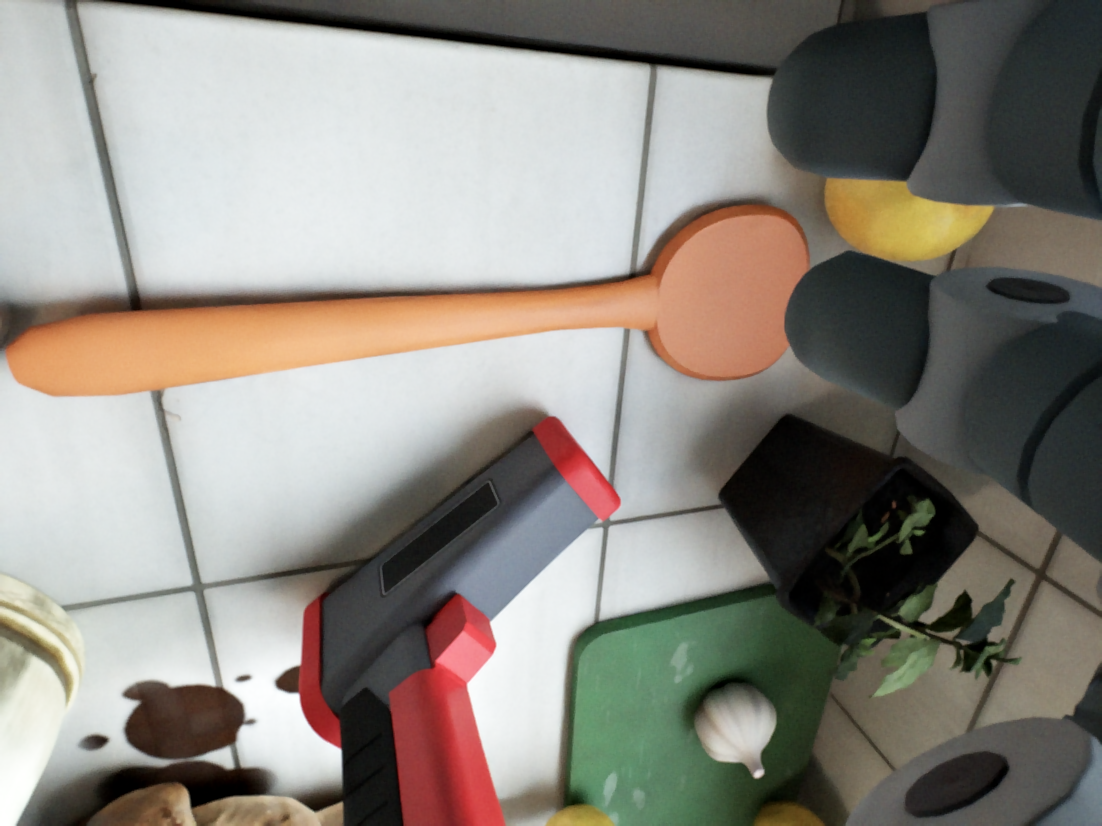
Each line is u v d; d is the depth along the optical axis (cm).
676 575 38.6
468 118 24.3
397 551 28.7
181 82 20.9
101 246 22.0
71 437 24.1
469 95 24.0
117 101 20.6
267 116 22.1
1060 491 7.4
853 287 10.4
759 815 49.8
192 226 22.7
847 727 48.5
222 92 21.4
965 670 24.0
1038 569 33.7
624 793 44.2
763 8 30.7
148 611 28.0
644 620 38.2
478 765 21.1
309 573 29.9
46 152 20.5
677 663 40.4
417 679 22.9
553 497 26.9
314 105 22.5
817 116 10.0
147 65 20.5
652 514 35.9
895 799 7.3
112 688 28.9
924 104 8.8
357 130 23.2
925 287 9.7
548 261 27.8
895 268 10.3
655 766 44.1
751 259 29.6
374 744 21.8
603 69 25.3
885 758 45.0
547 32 27.9
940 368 9.2
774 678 44.7
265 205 23.2
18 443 23.6
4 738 21.1
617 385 31.6
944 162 8.9
